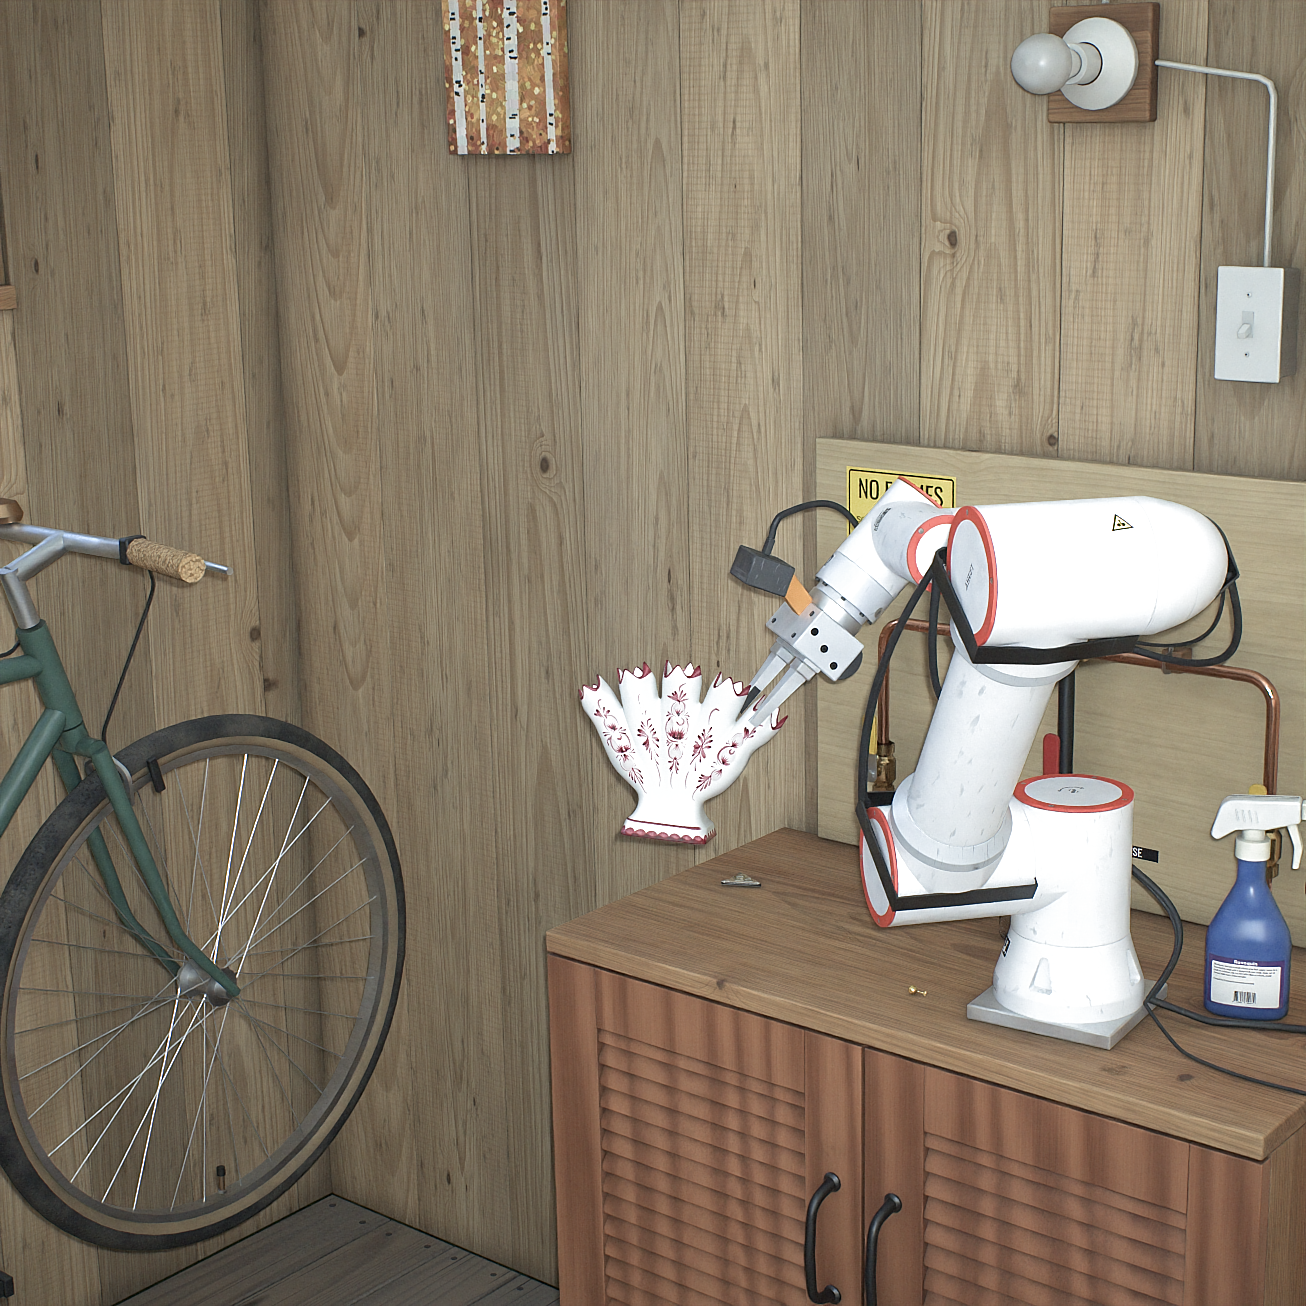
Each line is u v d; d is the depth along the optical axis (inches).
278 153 124.49
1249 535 90.60
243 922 131.42
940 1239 86.51
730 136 104.47
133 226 118.65
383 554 125.47
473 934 126.94
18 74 111.94
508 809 123.07
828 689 105.94
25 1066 120.51
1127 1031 84.75
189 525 124.32
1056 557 69.79
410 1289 128.57
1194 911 95.66
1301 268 88.03
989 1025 85.98
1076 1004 84.28
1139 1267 81.17
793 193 102.83
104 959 123.74
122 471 120.26
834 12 99.48
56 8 113.13
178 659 124.99
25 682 117.21
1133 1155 79.88
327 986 136.39
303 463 128.28
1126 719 95.94
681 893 101.14
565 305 113.11
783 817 110.60
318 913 135.54
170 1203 129.90
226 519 126.33
